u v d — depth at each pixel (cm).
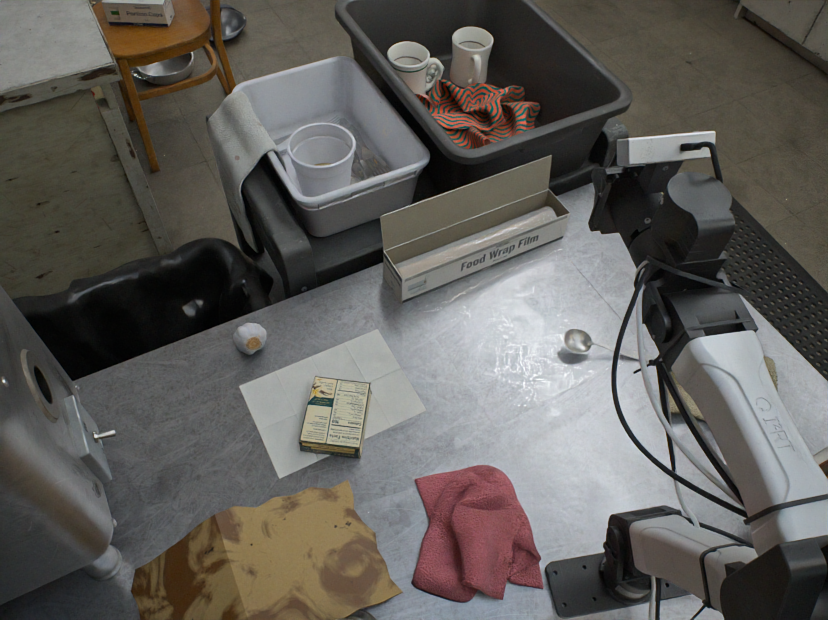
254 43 298.2
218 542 82.5
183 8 226.5
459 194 111.2
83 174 174.8
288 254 108.6
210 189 242.5
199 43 220.1
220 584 80.0
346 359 106.1
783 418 53.6
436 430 99.3
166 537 88.8
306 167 110.9
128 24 219.0
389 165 130.3
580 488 94.5
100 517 75.7
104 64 155.4
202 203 238.2
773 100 284.5
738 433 53.9
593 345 109.1
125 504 91.3
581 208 127.7
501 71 148.4
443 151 110.2
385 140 128.5
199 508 91.3
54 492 65.3
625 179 68.5
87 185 177.8
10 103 150.6
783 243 234.8
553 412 101.6
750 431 53.0
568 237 123.1
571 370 106.1
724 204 58.6
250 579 80.3
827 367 203.3
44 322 126.2
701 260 60.4
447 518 88.8
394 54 138.9
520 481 94.9
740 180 253.6
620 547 77.0
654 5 327.7
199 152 254.2
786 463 51.1
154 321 137.7
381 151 131.7
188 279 134.6
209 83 279.9
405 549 88.8
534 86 140.2
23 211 174.2
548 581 86.5
